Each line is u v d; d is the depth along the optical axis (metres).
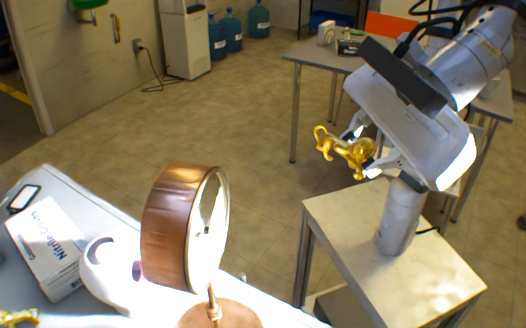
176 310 0.588
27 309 0.533
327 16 4.327
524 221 1.831
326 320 1.231
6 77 3.693
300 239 1.137
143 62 3.255
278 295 1.570
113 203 2.030
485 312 1.444
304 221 1.067
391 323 0.733
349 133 0.455
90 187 2.140
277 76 3.452
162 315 0.579
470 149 0.354
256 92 3.168
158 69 3.457
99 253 0.592
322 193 2.118
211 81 3.359
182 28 3.053
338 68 1.769
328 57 1.890
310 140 2.564
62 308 0.574
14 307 0.563
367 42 0.398
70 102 2.709
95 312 0.574
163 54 3.442
